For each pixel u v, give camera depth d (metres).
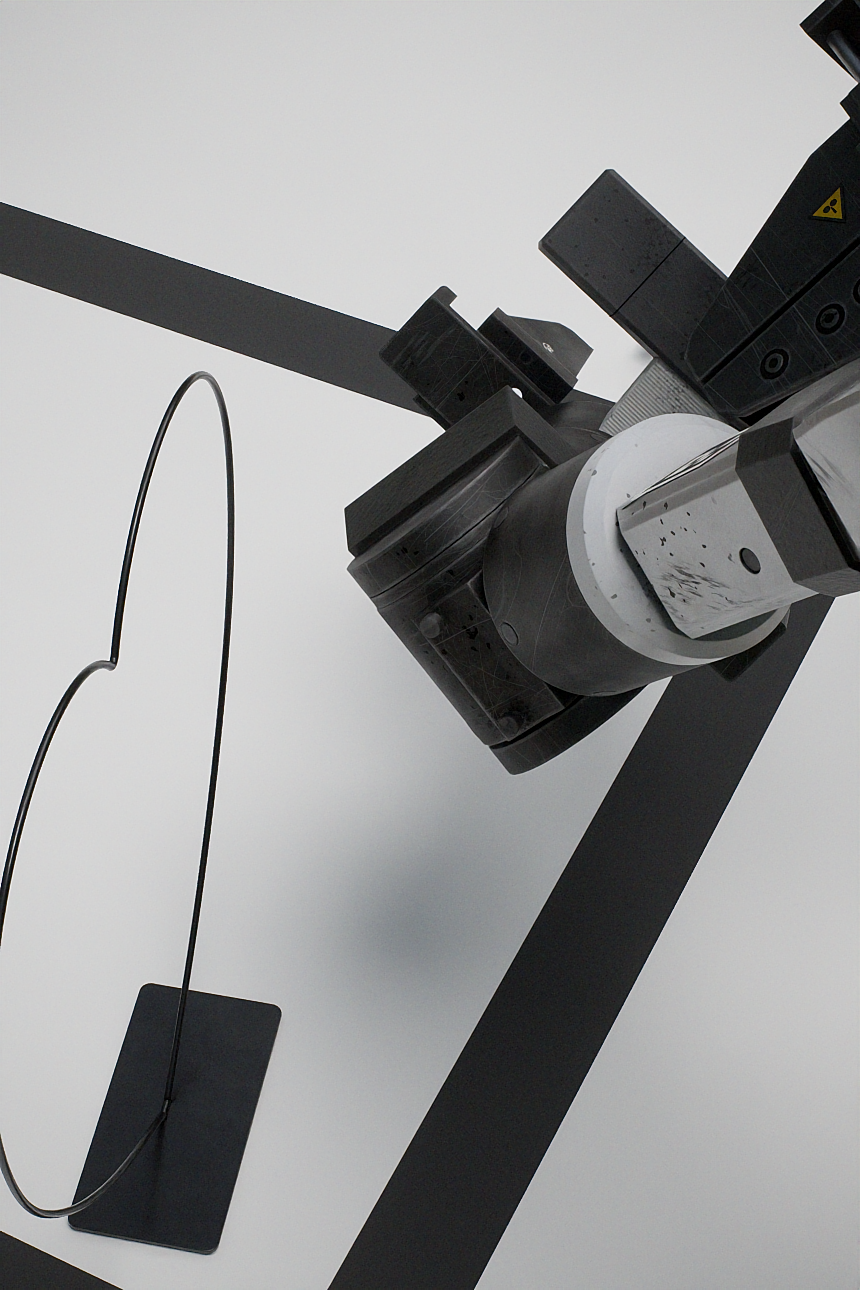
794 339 0.664
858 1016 0.869
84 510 1.016
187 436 1.043
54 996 0.870
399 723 0.948
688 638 0.605
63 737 0.942
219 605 0.985
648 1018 0.868
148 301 1.094
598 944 0.887
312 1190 0.824
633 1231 0.816
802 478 0.528
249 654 0.969
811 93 1.193
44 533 1.007
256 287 1.101
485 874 0.905
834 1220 0.820
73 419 1.048
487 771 0.935
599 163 1.158
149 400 1.056
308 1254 0.810
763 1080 0.853
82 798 0.924
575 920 0.893
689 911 0.896
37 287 1.100
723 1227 0.818
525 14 1.229
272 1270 0.806
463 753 0.940
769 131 1.174
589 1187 0.826
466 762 0.937
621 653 0.617
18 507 1.016
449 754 0.939
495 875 0.905
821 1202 0.824
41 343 1.077
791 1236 0.816
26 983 0.873
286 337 1.081
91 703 0.953
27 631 0.975
